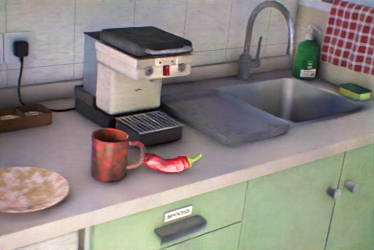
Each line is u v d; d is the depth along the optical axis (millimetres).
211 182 1315
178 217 1311
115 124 1486
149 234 1274
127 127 1428
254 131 1603
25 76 1608
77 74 1712
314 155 1542
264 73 2188
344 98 1996
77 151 1368
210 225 1397
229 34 2048
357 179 1771
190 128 1582
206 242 1410
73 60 1687
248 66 2057
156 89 1535
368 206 1876
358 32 1934
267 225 1550
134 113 1519
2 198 1116
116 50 1389
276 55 2246
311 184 1618
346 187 1727
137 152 1398
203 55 2004
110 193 1195
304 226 1670
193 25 1929
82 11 1651
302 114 2144
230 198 1411
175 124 1473
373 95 2029
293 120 2180
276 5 1897
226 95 1805
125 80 1460
